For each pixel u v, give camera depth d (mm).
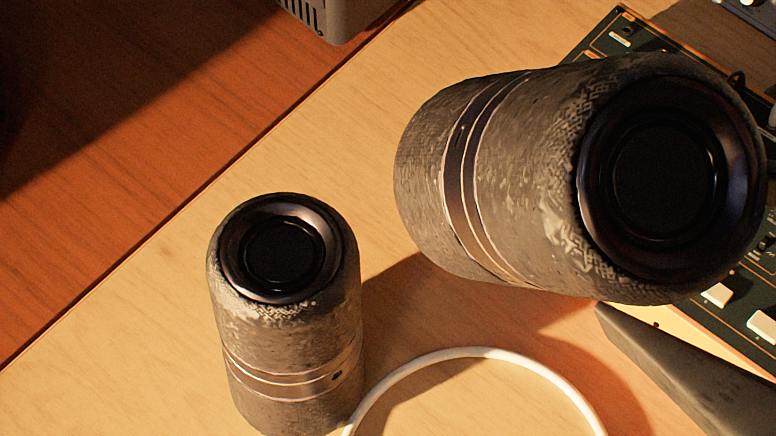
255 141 1076
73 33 1118
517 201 523
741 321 956
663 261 511
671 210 516
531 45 1111
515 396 976
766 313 959
